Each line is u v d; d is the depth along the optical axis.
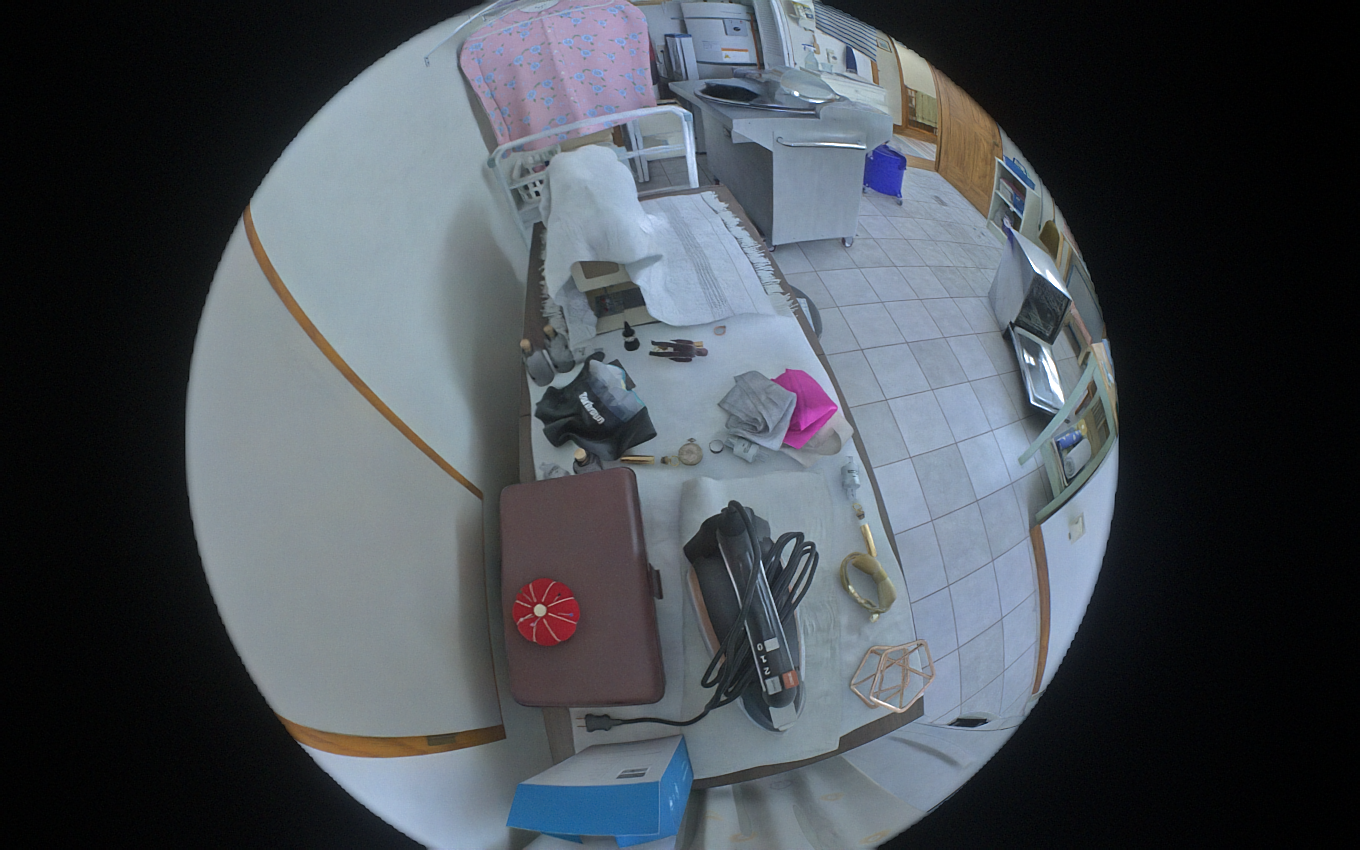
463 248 0.787
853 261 1.852
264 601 0.168
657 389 0.709
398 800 0.198
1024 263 1.114
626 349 0.754
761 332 0.737
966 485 1.242
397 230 0.512
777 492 0.593
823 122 1.192
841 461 0.602
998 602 0.995
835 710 0.427
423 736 0.314
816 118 1.191
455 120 0.699
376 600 0.330
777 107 1.213
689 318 0.758
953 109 1.466
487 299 0.911
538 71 0.776
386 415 0.450
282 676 0.144
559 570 0.479
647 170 2.385
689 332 0.758
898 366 1.526
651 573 0.472
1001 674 0.831
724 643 0.421
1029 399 1.210
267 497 0.210
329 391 0.321
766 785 0.474
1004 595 0.998
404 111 0.447
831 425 0.600
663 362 0.734
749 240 0.855
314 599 0.237
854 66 1.539
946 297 1.678
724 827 0.337
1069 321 1.413
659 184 2.412
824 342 1.628
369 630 0.300
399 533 0.408
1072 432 0.951
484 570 0.629
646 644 0.427
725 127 1.305
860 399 1.483
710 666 0.412
